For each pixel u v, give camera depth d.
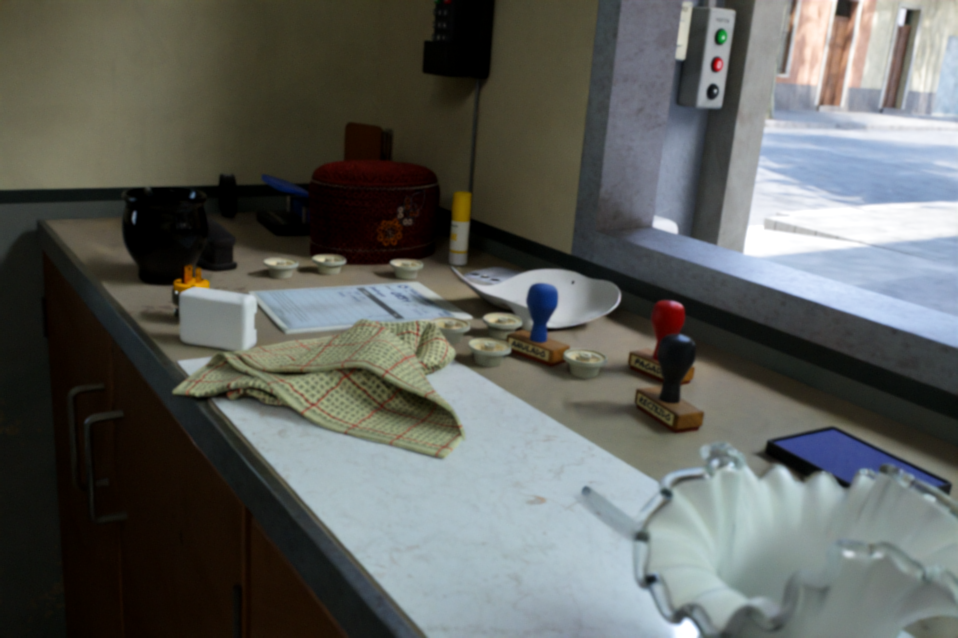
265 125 1.464
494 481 0.636
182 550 0.819
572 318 1.019
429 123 1.421
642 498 0.629
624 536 0.578
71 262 1.107
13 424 1.379
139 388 0.894
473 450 0.681
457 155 1.364
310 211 1.203
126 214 1.008
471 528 0.573
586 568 0.539
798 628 0.366
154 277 1.027
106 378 1.020
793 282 0.940
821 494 0.449
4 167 1.274
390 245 1.203
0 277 1.311
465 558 0.539
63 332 1.222
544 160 1.193
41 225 1.268
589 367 0.846
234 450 0.657
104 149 1.340
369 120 1.562
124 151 1.356
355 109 1.542
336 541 0.549
